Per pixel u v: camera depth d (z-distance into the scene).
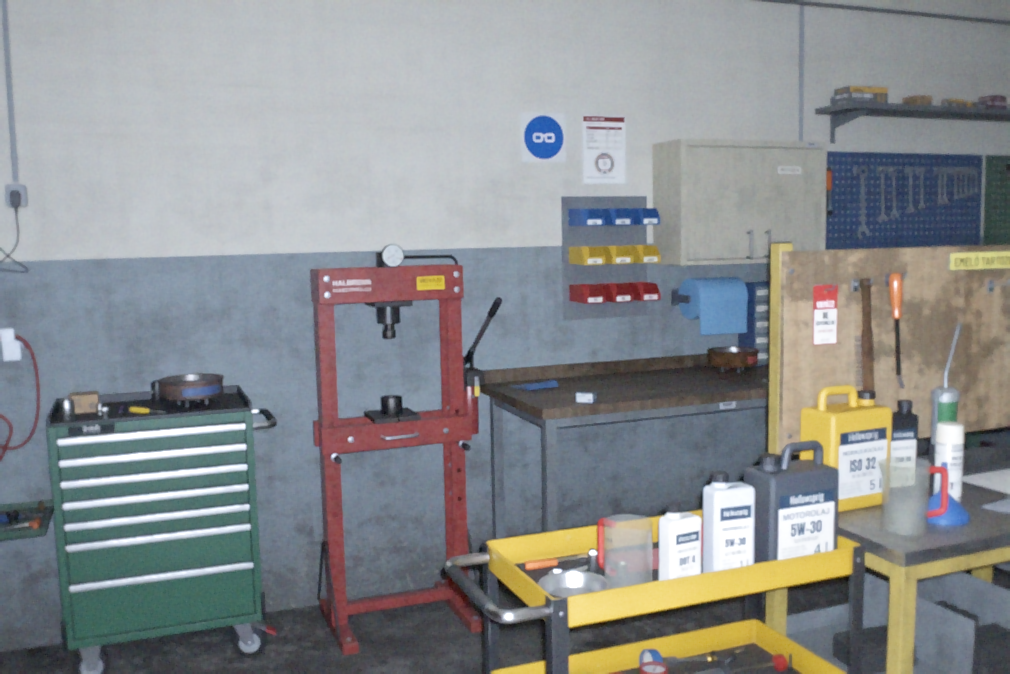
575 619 1.857
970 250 2.570
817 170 4.435
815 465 2.124
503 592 4.134
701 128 4.475
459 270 3.714
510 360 4.243
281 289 3.849
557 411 3.573
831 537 2.109
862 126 4.814
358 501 4.055
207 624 3.412
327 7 3.800
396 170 3.970
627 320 4.435
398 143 3.961
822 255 2.391
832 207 4.770
